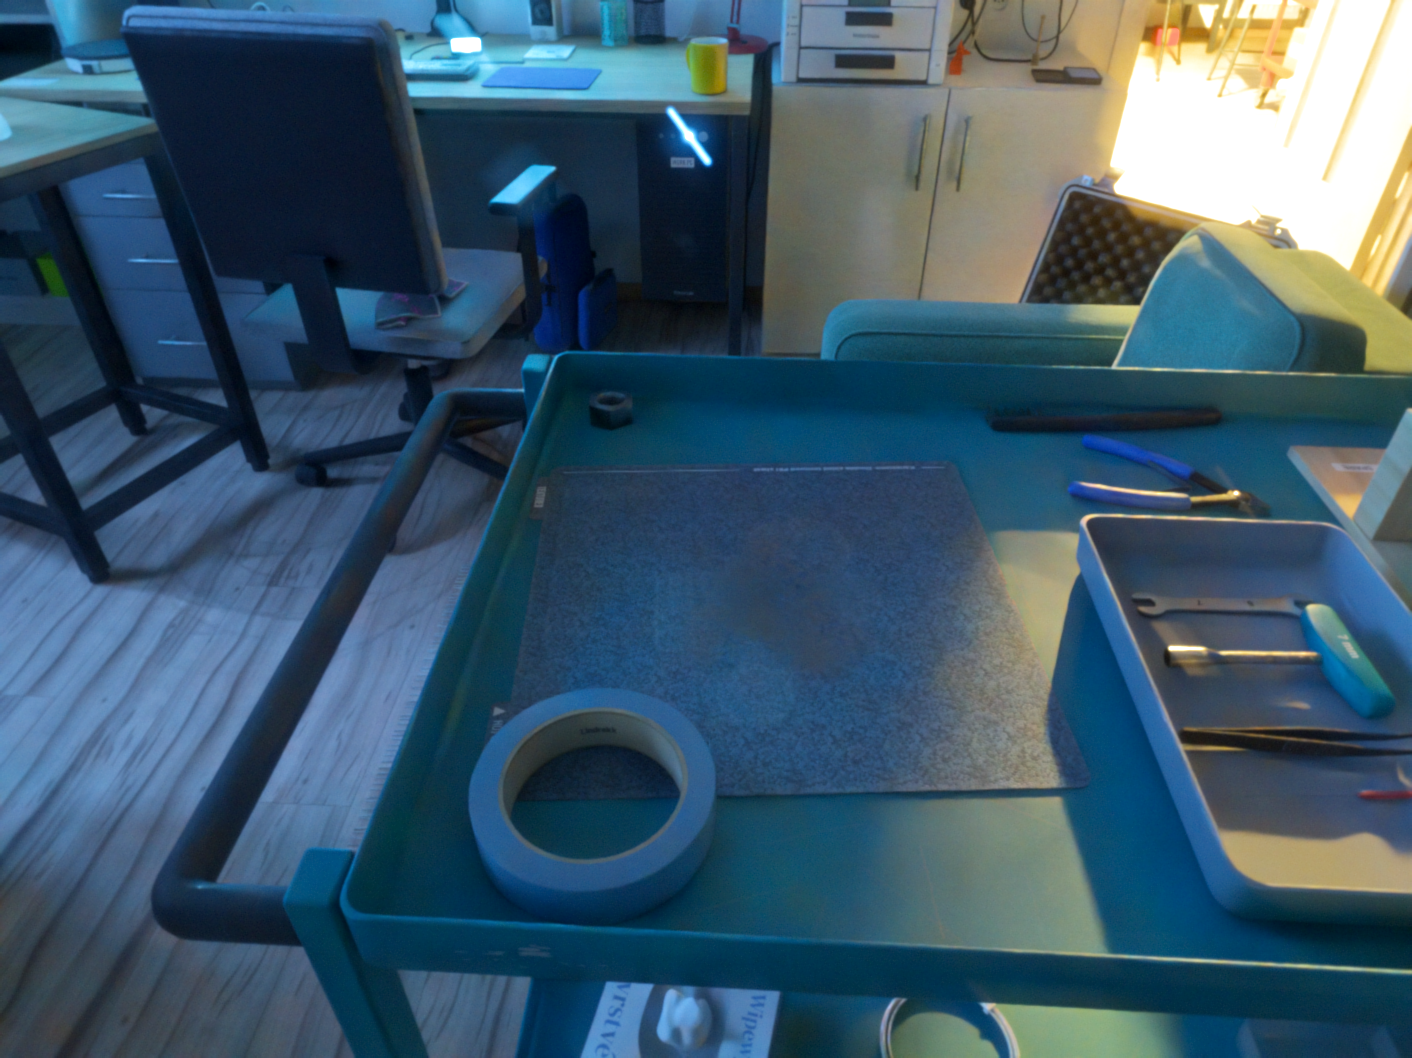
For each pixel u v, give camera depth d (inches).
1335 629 19.18
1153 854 15.97
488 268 76.35
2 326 108.91
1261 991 13.31
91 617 70.06
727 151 81.33
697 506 23.78
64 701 63.50
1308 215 126.61
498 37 96.47
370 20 52.77
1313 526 21.45
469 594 19.38
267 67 54.38
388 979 16.04
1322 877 15.51
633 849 14.86
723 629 20.23
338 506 81.33
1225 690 18.80
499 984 48.41
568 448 25.97
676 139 80.94
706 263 87.33
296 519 79.82
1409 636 18.96
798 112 85.26
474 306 70.84
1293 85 134.28
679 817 15.31
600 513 23.52
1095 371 26.97
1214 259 46.91
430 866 15.71
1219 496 23.83
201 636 68.53
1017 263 92.45
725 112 76.43
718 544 22.56
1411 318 50.32
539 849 14.85
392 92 55.07
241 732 17.51
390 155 56.49
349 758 59.84
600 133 104.49
